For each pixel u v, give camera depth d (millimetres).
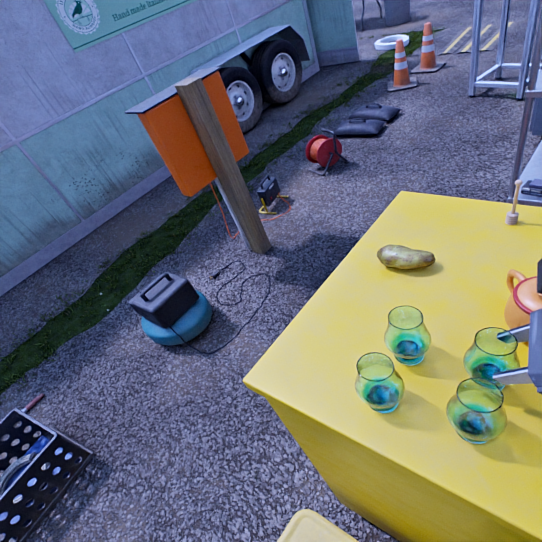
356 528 1279
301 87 4707
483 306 663
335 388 622
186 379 1909
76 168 3090
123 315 2396
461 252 767
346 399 603
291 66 4326
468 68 3824
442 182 2555
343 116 3750
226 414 1711
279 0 4173
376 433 554
